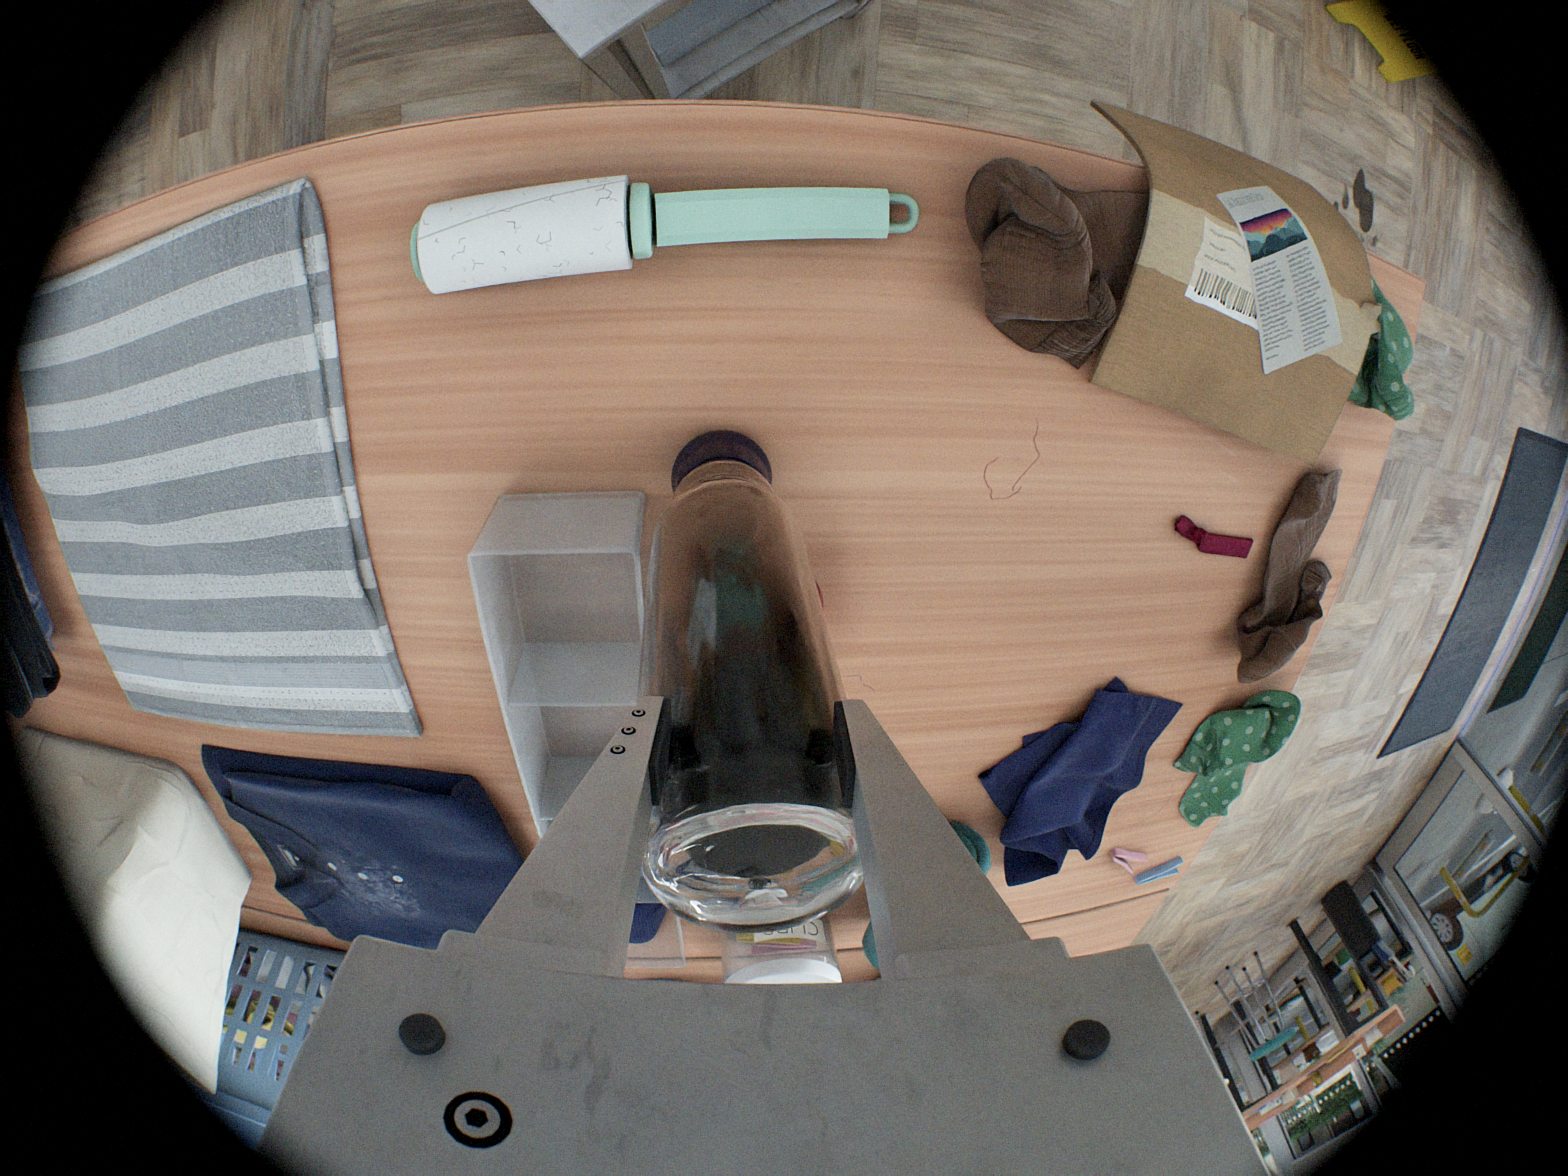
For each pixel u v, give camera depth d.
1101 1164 0.051
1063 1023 0.072
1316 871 2.623
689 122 0.313
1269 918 2.785
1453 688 2.080
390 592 0.422
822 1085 0.066
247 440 0.347
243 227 0.284
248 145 0.807
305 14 0.710
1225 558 0.493
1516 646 2.111
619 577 0.438
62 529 0.339
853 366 0.390
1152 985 0.076
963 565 0.464
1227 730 0.564
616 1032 0.071
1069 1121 0.057
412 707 0.466
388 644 0.436
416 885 0.549
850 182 0.339
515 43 0.837
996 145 0.333
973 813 0.597
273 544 0.375
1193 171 0.346
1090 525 0.461
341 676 0.440
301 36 0.731
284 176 0.283
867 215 0.327
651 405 0.387
